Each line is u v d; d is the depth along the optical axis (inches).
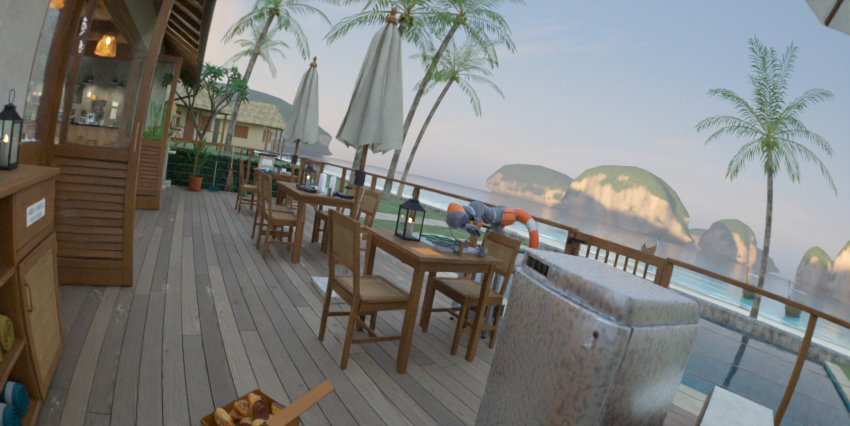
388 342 109.31
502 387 63.41
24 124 185.77
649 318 44.36
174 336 75.49
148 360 61.99
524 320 60.71
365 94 127.97
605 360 43.33
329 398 74.32
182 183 302.39
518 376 59.11
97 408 41.06
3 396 20.94
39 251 35.33
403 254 94.95
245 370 74.22
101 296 75.84
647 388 47.07
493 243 125.06
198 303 97.08
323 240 195.54
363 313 107.08
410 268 203.87
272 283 131.90
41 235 37.06
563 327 50.99
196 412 54.64
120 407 44.99
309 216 293.55
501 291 116.97
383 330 117.06
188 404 55.70
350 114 125.46
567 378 48.42
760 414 53.39
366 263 109.51
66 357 46.62
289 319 107.00
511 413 58.71
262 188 164.78
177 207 209.19
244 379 70.83
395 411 75.66
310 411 67.94
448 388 90.01
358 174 134.12
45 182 37.40
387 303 91.25
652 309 44.23
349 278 99.87
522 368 58.48
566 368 48.97
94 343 56.53
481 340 125.47
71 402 37.75
